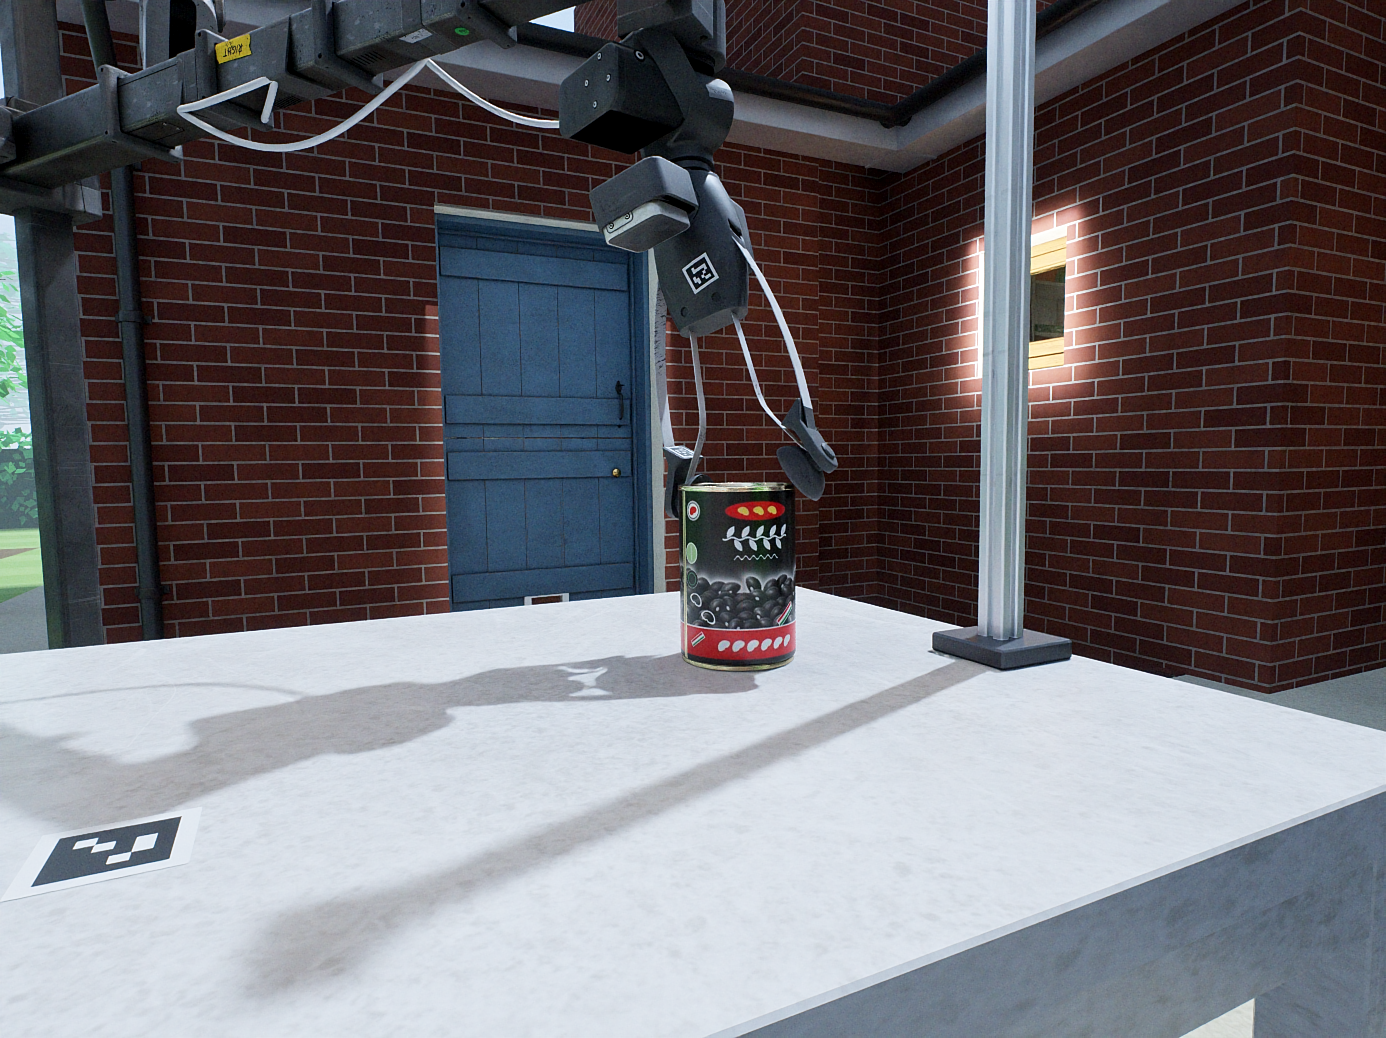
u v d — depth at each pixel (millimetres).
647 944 205
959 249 3963
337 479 3208
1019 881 233
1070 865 242
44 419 803
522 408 3804
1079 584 3421
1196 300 2911
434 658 509
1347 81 2703
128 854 256
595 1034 173
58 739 366
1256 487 2754
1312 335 2716
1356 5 2695
